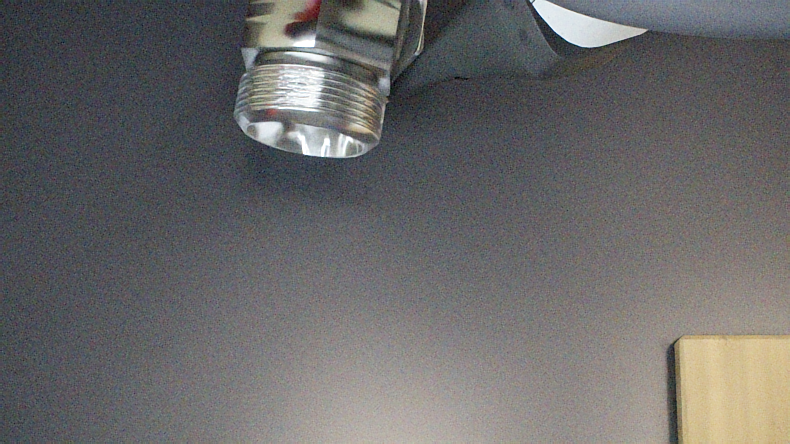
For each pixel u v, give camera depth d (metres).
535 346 0.579
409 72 0.506
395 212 0.588
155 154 0.592
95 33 0.601
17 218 0.587
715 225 0.587
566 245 0.586
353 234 0.586
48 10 0.602
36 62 0.598
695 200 0.589
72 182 0.590
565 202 0.589
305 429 0.573
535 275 0.584
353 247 0.586
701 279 0.584
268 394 0.575
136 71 0.598
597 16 0.183
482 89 0.597
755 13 0.156
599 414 0.574
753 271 0.584
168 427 0.573
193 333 0.579
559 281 0.583
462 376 0.577
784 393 0.563
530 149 0.593
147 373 0.577
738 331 0.580
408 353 0.578
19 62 0.598
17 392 0.575
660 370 0.577
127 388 0.576
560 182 0.590
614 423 0.574
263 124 0.509
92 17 0.602
